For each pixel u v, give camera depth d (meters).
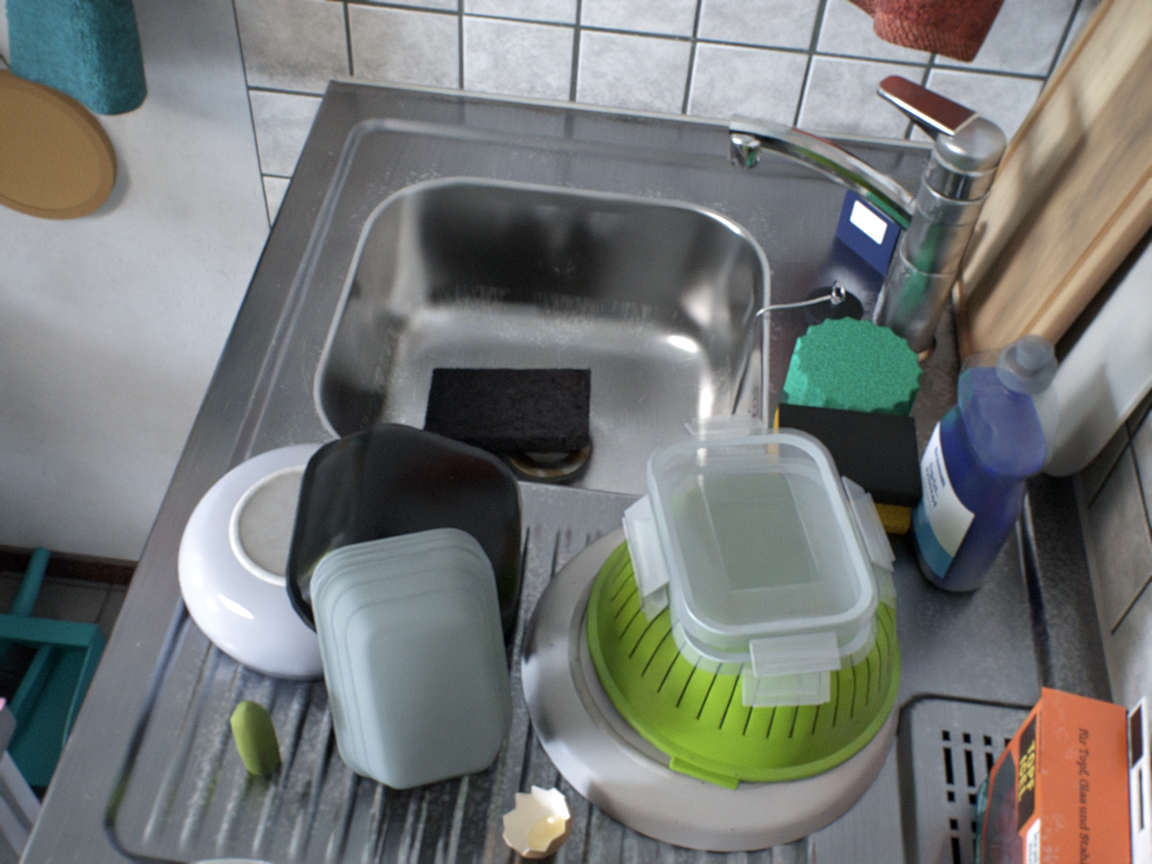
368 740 0.668
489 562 0.711
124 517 1.728
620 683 0.743
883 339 0.938
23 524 1.766
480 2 1.083
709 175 1.111
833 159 0.892
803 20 1.065
